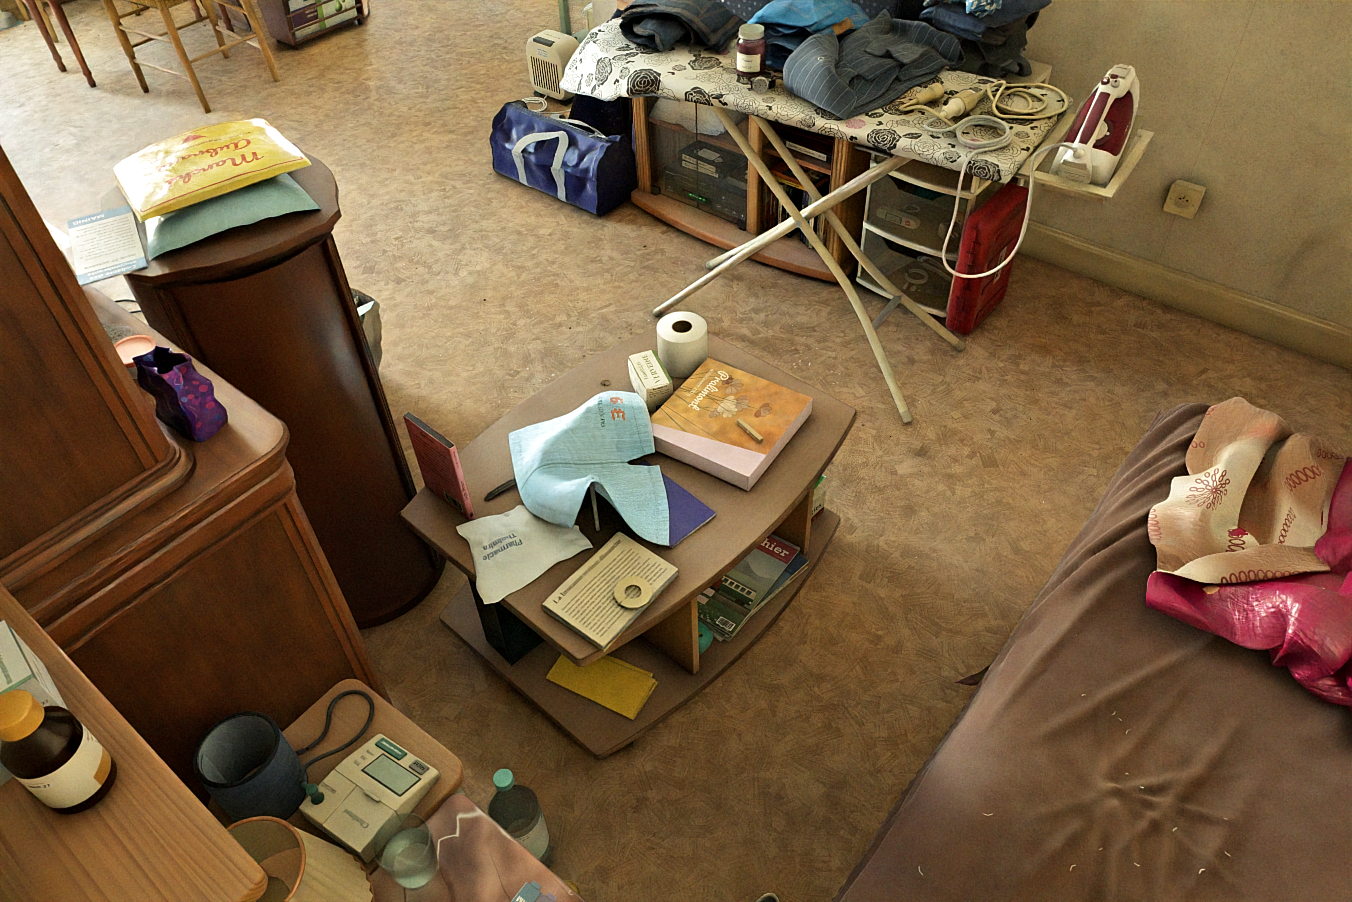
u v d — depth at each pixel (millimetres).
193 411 1275
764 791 1875
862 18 2374
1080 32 2641
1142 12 2515
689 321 2077
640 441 1913
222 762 1393
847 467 2478
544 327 2933
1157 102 2617
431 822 1337
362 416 1839
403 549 2099
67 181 3666
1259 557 1591
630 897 1742
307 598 1497
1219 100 2517
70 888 704
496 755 1946
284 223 1568
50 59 4486
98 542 1183
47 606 1126
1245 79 2452
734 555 1747
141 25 4743
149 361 1266
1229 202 2644
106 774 748
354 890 1047
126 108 4095
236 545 1342
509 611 1885
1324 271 2590
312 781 1440
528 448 1946
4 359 1031
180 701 1385
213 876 707
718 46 2415
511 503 1855
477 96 4066
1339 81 2327
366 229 3357
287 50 4470
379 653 2127
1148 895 1305
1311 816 1355
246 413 1342
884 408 2630
